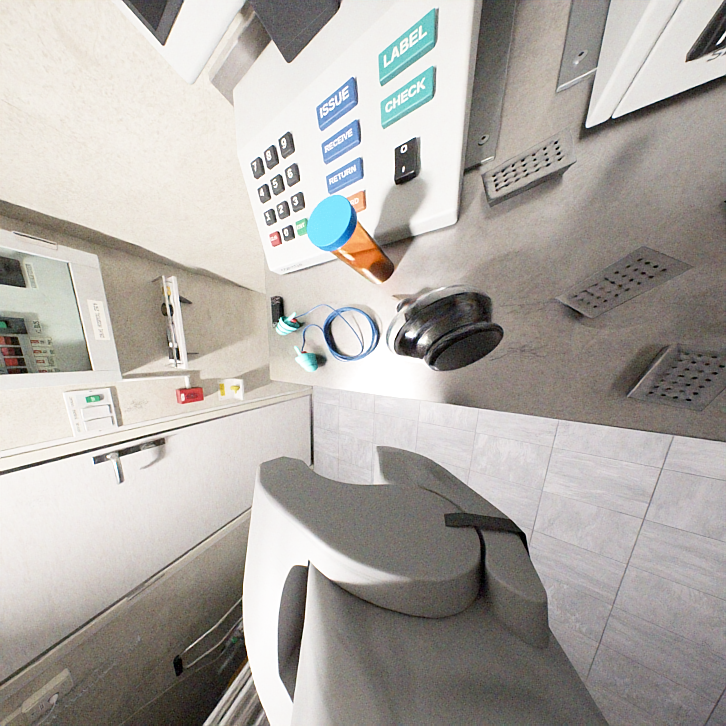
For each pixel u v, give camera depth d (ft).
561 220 0.461
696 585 2.313
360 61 0.475
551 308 0.491
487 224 0.532
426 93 0.437
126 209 1.520
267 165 0.683
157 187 1.308
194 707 3.464
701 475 2.183
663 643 2.521
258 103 0.645
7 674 1.869
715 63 0.318
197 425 2.997
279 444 4.442
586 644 2.934
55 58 0.732
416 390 0.700
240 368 3.475
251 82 0.648
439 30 0.401
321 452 5.325
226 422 3.367
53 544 2.007
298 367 1.000
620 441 2.461
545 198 0.470
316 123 0.572
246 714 2.411
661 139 0.379
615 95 0.359
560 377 0.501
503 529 0.191
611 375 0.456
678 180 0.376
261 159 0.695
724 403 0.385
